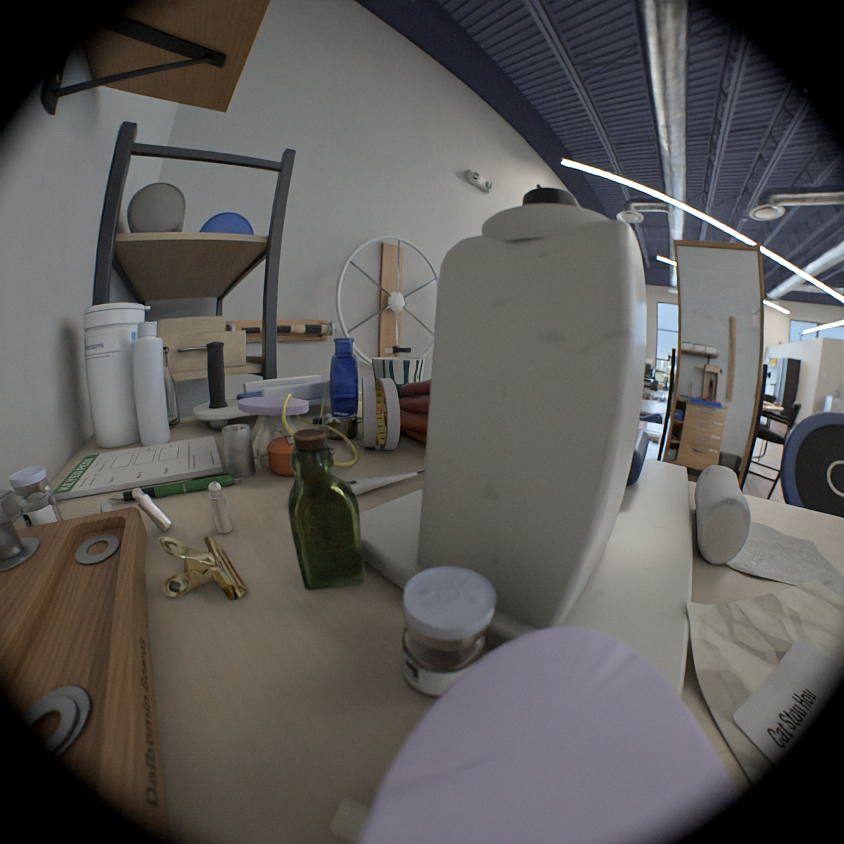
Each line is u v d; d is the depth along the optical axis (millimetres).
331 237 1619
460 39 1812
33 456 143
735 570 106
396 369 436
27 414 140
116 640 54
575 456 88
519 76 2537
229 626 99
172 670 65
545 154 3519
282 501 227
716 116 1863
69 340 244
